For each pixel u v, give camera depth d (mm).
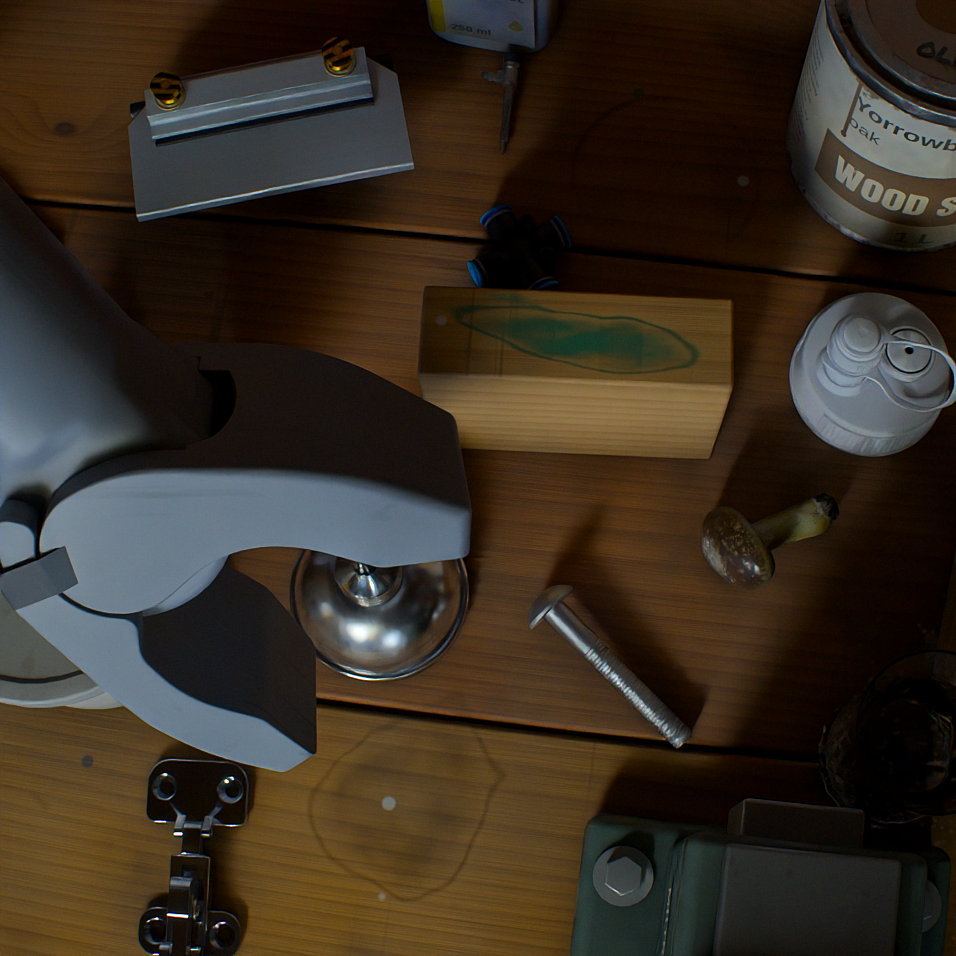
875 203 638
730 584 629
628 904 572
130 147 674
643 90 703
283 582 638
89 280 414
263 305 678
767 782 603
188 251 689
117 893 601
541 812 604
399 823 605
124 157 706
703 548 620
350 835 604
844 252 673
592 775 607
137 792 613
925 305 663
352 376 461
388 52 717
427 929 591
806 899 475
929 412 622
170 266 687
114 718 623
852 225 665
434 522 422
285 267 684
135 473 396
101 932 596
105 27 730
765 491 640
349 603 599
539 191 689
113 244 692
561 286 674
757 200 683
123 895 600
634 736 613
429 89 709
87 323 403
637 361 566
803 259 673
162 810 606
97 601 415
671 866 545
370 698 621
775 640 620
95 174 704
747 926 474
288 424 423
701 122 697
